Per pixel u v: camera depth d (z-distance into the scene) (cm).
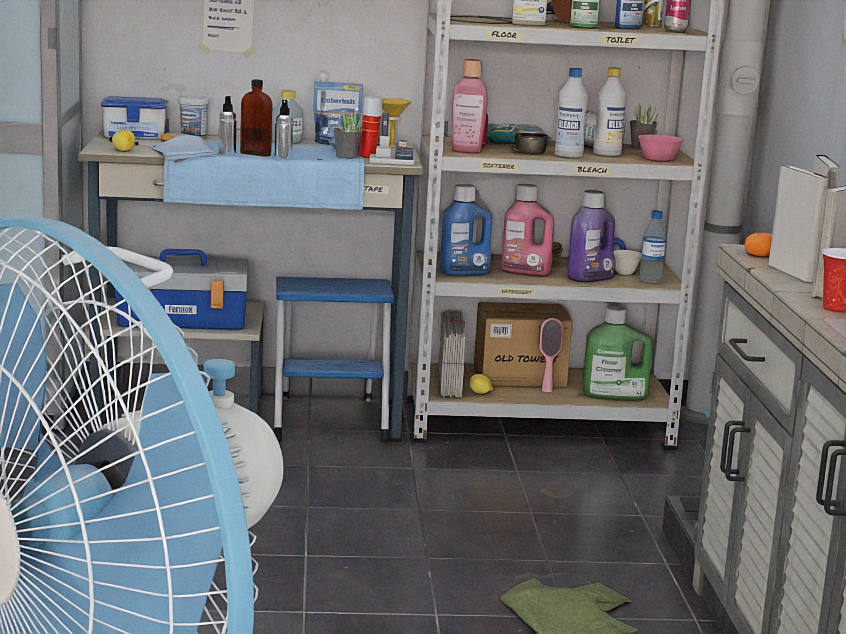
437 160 420.2
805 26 421.3
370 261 469.6
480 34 411.6
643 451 446.1
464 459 431.6
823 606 262.2
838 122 392.0
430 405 440.4
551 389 454.9
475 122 424.7
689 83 460.5
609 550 375.2
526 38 412.7
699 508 345.6
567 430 460.6
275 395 436.7
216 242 464.8
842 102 389.6
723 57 448.2
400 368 436.4
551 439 451.9
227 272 431.4
